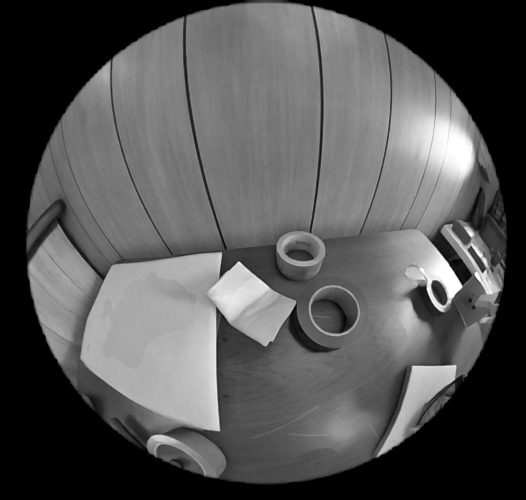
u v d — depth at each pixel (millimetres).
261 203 299
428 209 334
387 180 266
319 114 177
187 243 353
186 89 121
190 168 226
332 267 292
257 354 180
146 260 335
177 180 237
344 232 380
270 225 342
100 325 153
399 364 116
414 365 99
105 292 224
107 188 196
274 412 107
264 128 195
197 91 129
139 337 166
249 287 244
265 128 195
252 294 242
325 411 98
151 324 191
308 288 210
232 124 184
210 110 160
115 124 111
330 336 153
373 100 137
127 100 88
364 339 172
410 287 219
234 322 213
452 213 356
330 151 227
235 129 191
